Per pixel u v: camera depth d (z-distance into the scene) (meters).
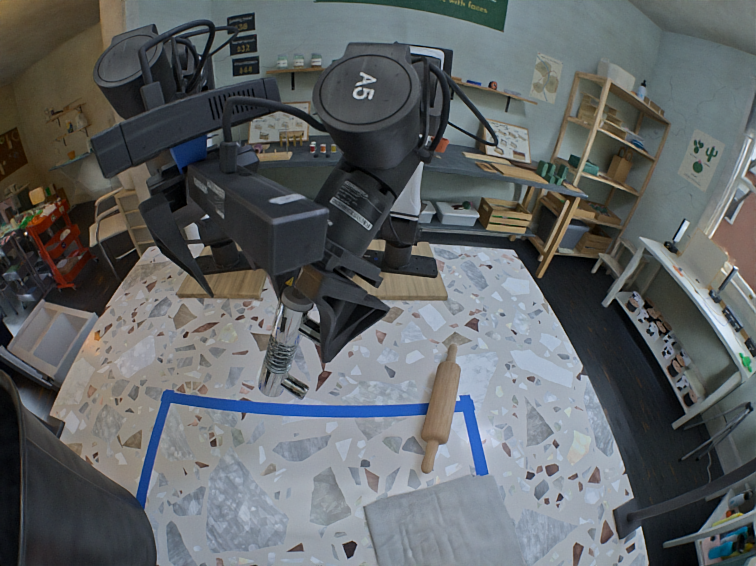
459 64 1.544
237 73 1.487
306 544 0.272
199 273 0.223
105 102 2.284
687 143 1.148
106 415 0.345
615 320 1.881
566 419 0.404
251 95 0.140
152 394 0.395
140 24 0.601
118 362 0.426
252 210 0.105
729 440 0.750
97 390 0.374
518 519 0.291
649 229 1.823
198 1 0.918
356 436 0.391
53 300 1.633
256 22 1.237
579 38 1.218
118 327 0.487
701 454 0.886
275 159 1.419
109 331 0.475
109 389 0.382
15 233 1.146
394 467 0.358
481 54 1.472
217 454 0.346
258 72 1.511
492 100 1.733
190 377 0.432
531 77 1.555
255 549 0.257
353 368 0.477
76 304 1.638
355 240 0.199
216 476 0.321
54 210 1.372
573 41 1.252
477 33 1.354
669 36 0.794
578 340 1.710
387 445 0.382
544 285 2.141
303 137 1.727
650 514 0.200
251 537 0.268
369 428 0.401
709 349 1.151
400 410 0.424
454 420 0.413
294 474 0.341
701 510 0.598
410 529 0.284
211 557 0.235
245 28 1.254
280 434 0.383
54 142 2.337
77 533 0.104
